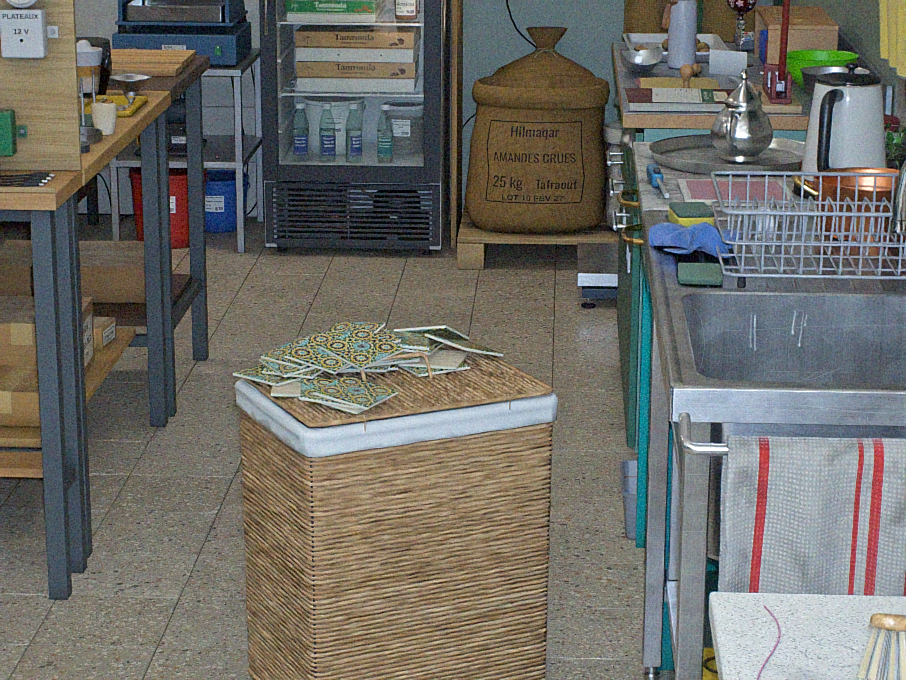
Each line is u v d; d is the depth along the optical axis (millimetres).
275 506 3865
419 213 7578
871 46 5206
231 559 4688
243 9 7582
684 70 5084
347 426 3707
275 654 3963
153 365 5532
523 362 6163
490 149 7166
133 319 5602
